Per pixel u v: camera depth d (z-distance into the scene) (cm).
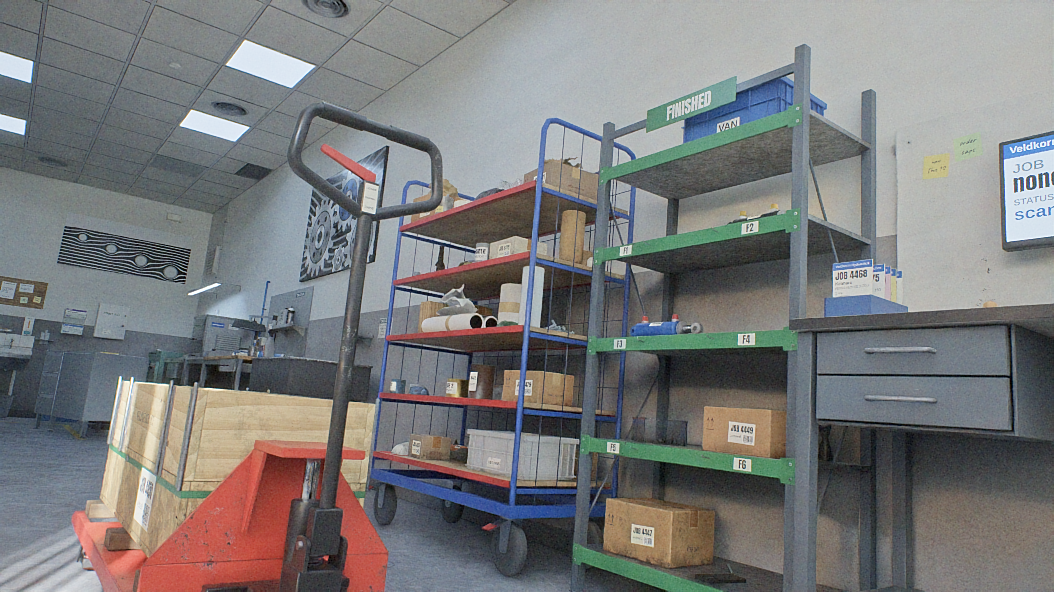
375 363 518.8
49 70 608.5
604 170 277.1
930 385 155.2
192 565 143.7
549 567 288.2
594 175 309.0
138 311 994.2
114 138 767.4
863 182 232.8
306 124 141.0
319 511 135.5
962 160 210.4
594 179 308.8
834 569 223.0
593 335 265.7
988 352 147.2
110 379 710.2
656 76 329.1
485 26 472.7
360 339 547.9
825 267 243.5
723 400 267.7
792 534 188.6
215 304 952.0
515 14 443.6
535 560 299.5
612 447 247.6
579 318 343.2
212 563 146.0
